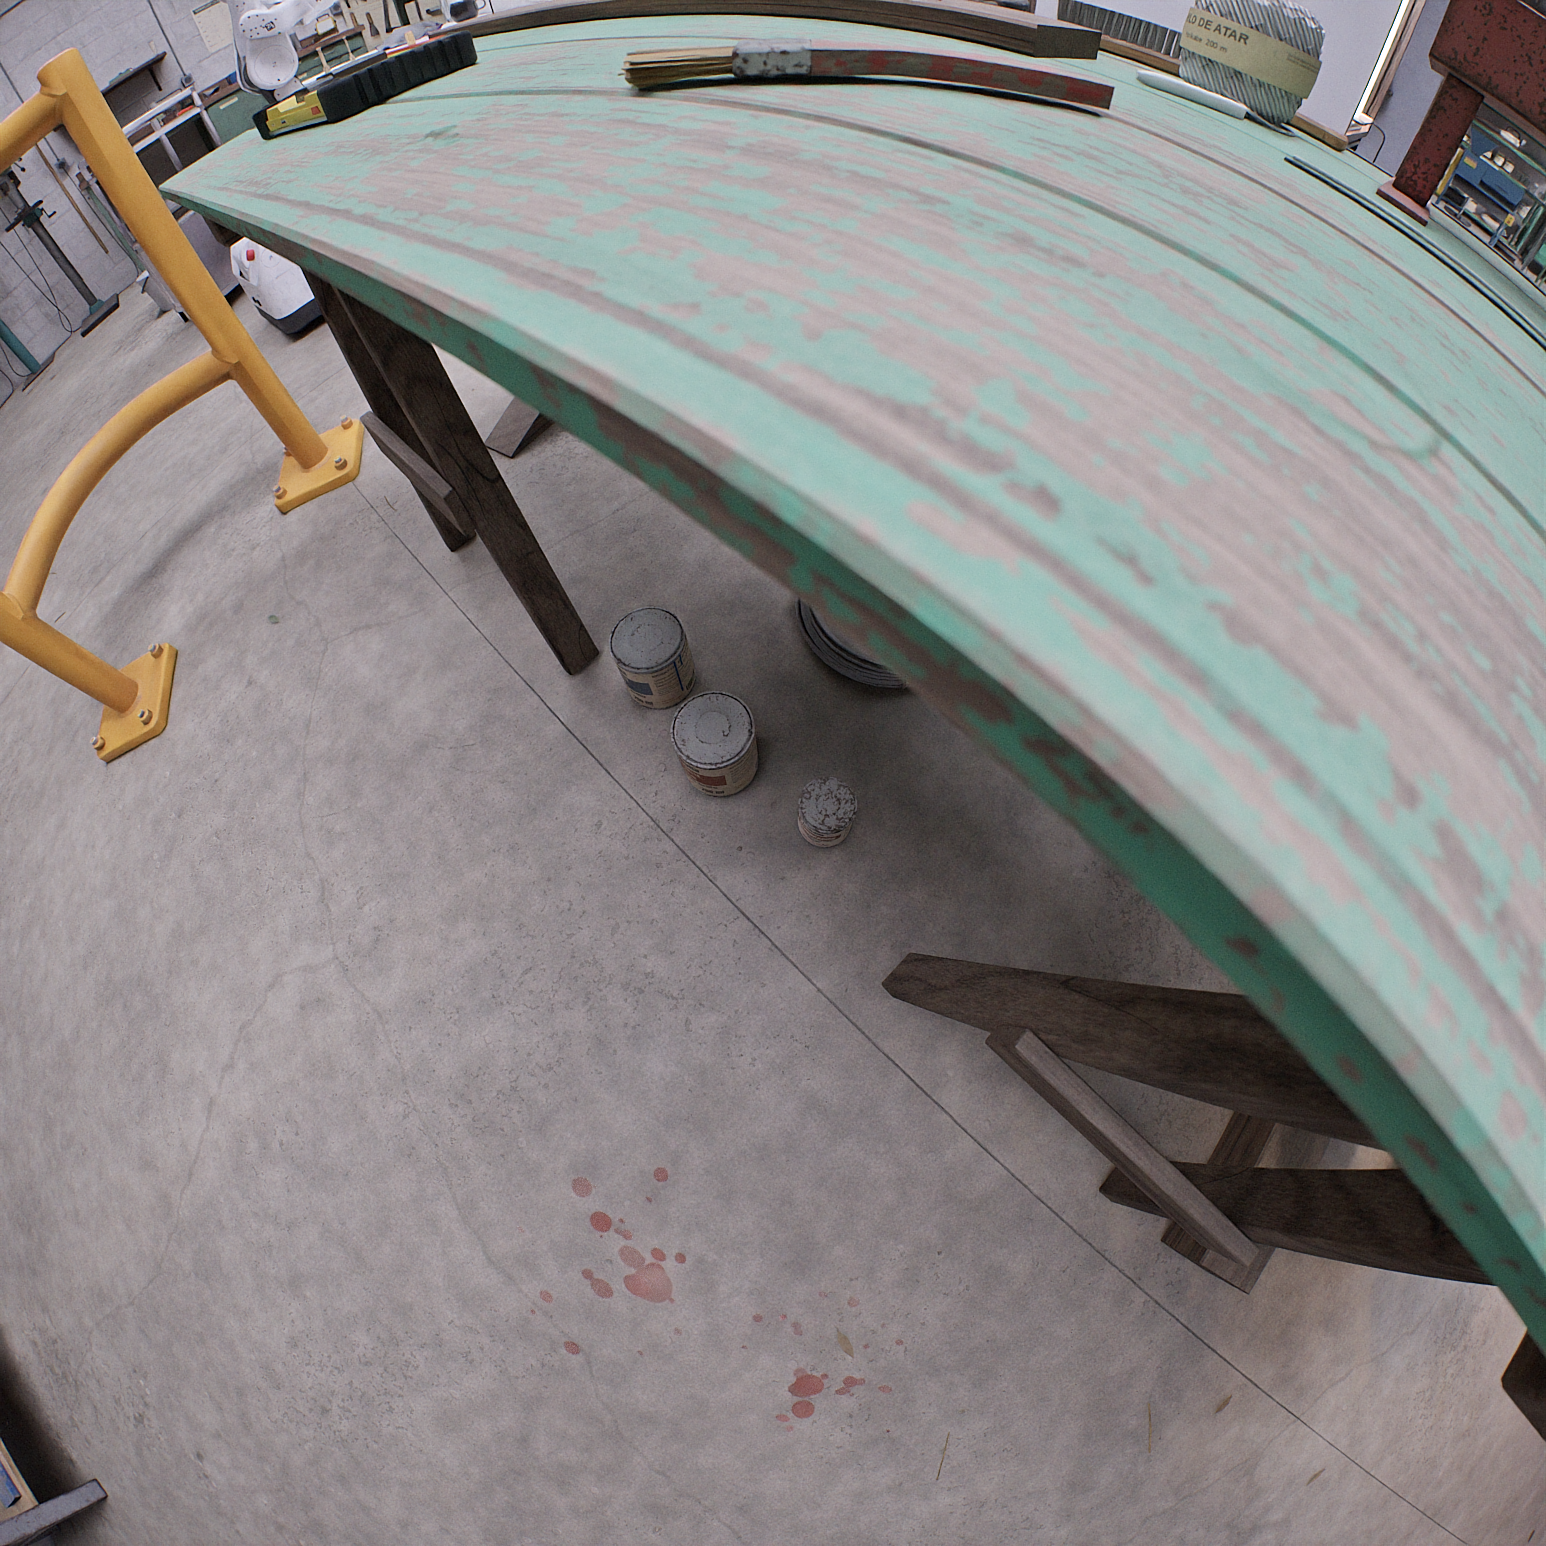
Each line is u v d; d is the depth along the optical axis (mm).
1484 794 59
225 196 220
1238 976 69
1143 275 103
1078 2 257
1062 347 90
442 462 609
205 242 1459
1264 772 62
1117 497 77
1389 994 52
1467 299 132
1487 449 88
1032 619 70
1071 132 150
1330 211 148
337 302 517
